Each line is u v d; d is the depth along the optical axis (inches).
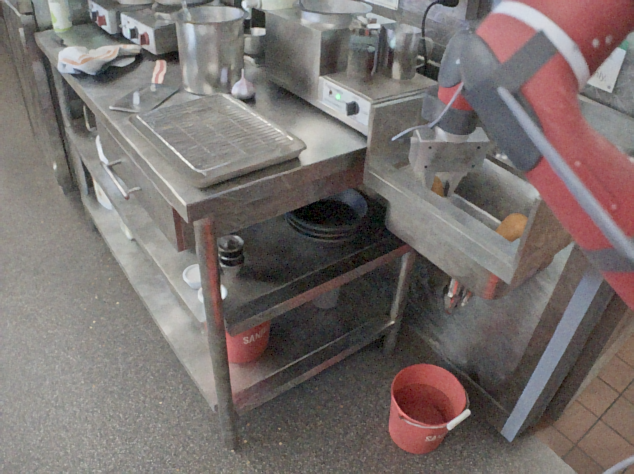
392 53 42.11
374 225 56.23
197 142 36.88
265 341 56.64
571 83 14.83
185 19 47.09
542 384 50.67
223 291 45.19
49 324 68.84
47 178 99.85
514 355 53.02
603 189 15.32
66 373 62.44
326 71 43.34
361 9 46.35
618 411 61.17
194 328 59.73
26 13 66.26
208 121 42.60
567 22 14.26
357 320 62.10
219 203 34.32
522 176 40.13
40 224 87.33
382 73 43.88
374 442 57.45
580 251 42.17
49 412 57.63
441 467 55.03
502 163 41.35
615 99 35.20
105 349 66.10
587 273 42.19
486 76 15.59
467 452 56.59
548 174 16.06
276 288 47.54
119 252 70.06
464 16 41.61
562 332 46.49
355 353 68.07
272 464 54.68
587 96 36.97
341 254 51.95
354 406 61.35
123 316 71.09
